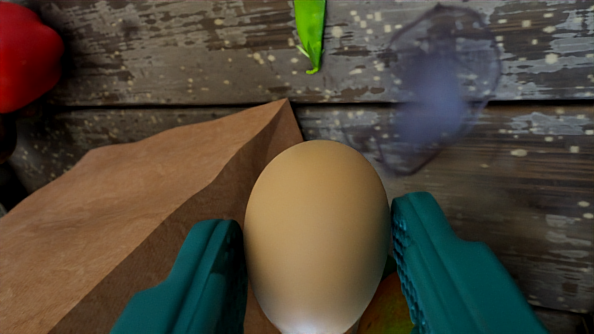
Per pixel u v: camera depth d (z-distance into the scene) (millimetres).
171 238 146
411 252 72
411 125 215
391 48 199
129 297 129
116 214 176
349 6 197
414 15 187
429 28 187
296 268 74
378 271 82
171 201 161
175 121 290
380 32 197
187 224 154
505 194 214
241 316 89
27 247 163
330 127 238
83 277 125
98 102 314
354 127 231
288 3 209
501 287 60
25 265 145
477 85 191
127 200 196
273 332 191
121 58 279
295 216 79
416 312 78
